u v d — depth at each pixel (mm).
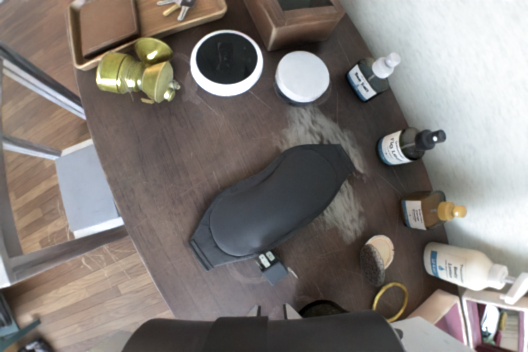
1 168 264
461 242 350
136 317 1033
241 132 309
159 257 283
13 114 956
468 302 295
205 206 296
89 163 817
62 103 526
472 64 218
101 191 820
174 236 288
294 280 309
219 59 285
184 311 283
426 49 272
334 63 338
